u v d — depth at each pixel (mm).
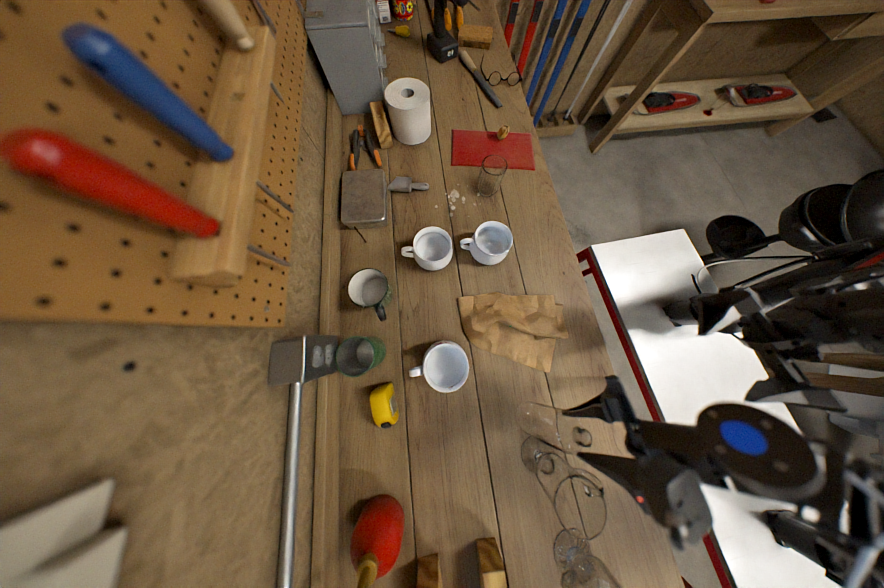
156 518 186
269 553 291
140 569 174
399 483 441
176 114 181
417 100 596
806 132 1921
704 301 345
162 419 198
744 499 459
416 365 506
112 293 160
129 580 167
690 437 245
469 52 827
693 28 1095
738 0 1032
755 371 533
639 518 430
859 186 802
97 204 158
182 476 207
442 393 490
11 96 129
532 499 436
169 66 216
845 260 424
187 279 204
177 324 218
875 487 172
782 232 960
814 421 1270
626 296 584
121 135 175
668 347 547
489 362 510
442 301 550
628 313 570
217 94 259
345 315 537
